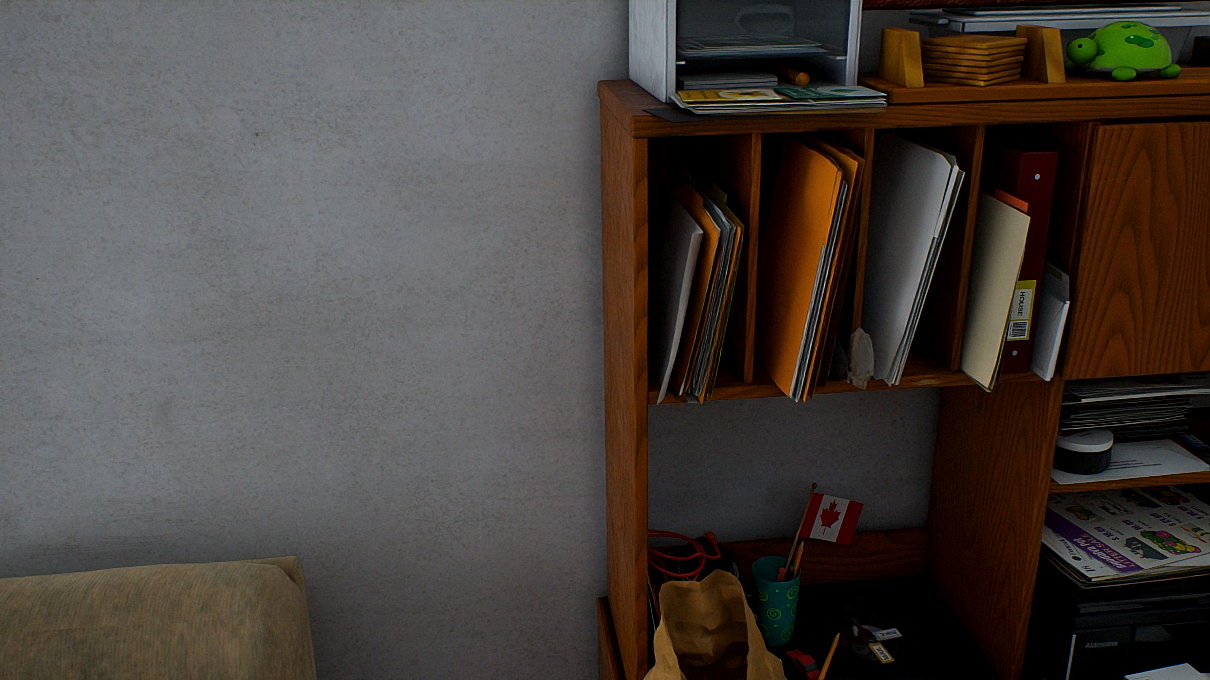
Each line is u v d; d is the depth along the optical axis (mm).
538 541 1862
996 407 1631
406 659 1913
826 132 1471
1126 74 1327
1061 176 1413
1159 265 1401
